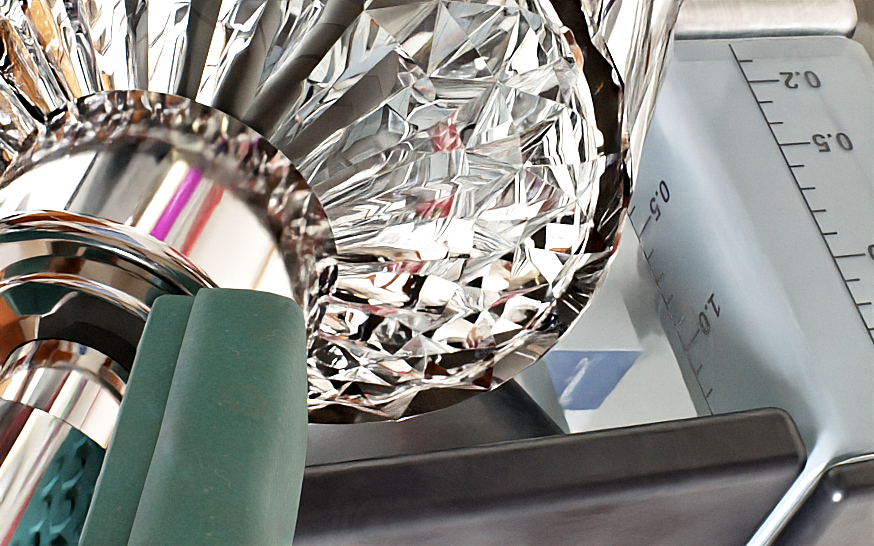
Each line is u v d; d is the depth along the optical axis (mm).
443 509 431
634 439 457
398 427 485
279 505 130
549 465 445
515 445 447
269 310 140
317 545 421
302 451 142
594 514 452
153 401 129
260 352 135
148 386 131
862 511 473
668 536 476
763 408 477
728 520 479
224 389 130
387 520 426
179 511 118
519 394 516
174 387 130
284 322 140
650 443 457
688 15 565
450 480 435
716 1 570
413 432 482
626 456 453
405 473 433
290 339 139
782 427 472
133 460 123
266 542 120
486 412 495
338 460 479
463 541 442
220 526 117
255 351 135
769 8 576
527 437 492
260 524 120
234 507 119
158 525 116
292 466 135
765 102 549
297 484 139
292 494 135
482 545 447
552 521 448
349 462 432
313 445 488
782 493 477
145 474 122
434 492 432
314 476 426
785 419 474
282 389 133
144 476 122
